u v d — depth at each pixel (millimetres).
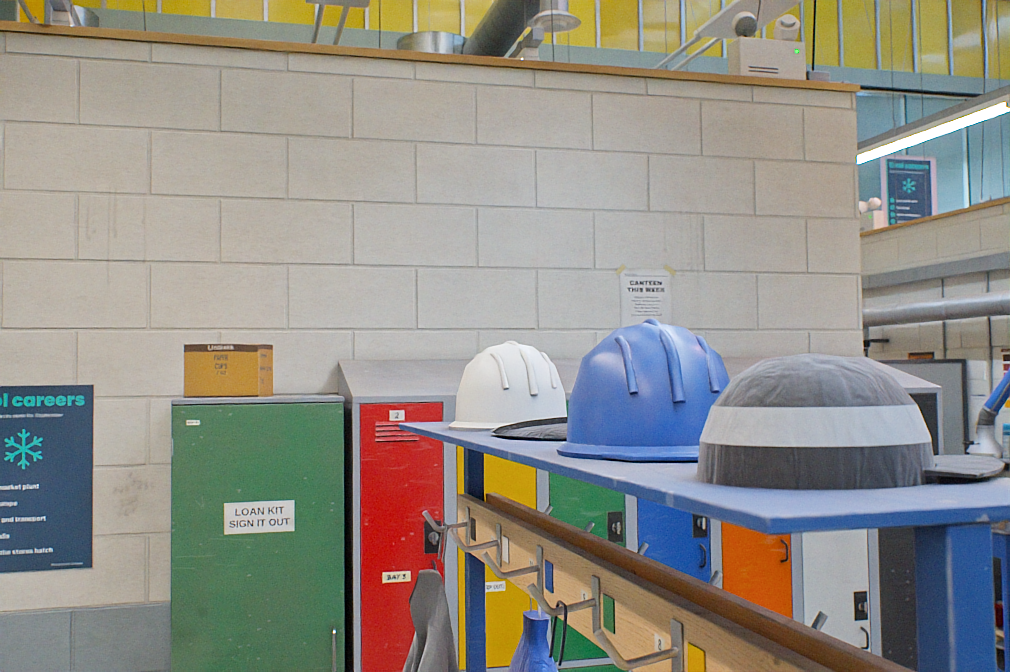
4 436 3187
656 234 3814
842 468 754
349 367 3381
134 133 3341
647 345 1078
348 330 3495
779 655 817
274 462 2965
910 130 5932
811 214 3993
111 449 3271
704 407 1054
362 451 3034
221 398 2975
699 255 3856
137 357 3307
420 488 3074
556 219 3712
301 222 3468
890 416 775
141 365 3309
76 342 3264
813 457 757
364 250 3520
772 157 3961
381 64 3570
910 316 7285
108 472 3266
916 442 781
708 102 3900
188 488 2898
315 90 3504
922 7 14274
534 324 3669
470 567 2000
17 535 3182
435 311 3575
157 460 3307
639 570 1242
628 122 3807
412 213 3571
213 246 3388
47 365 3234
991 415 6334
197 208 3380
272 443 2966
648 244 3803
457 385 3229
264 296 3423
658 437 1041
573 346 3704
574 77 3759
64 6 3816
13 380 3206
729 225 3895
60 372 3244
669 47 13208
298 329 3451
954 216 7260
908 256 7757
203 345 3137
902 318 7379
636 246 3790
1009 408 6736
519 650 1927
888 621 3475
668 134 3848
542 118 3718
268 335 3420
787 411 772
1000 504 662
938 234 7425
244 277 3409
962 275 7180
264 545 2945
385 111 3565
